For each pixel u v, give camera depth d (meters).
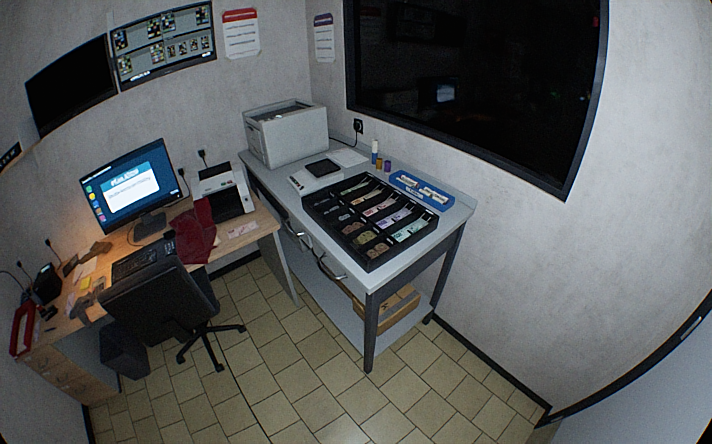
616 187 0.474
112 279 0.823
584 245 0.620
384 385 1.205
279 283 1.800
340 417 1.062
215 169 1.248
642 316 0.423
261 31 1.203
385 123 1.207
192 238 1.045
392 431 0.985
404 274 0.859
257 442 0.912
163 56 0.881
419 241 0.840
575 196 0.608
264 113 1.378
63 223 0.844
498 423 0.916
